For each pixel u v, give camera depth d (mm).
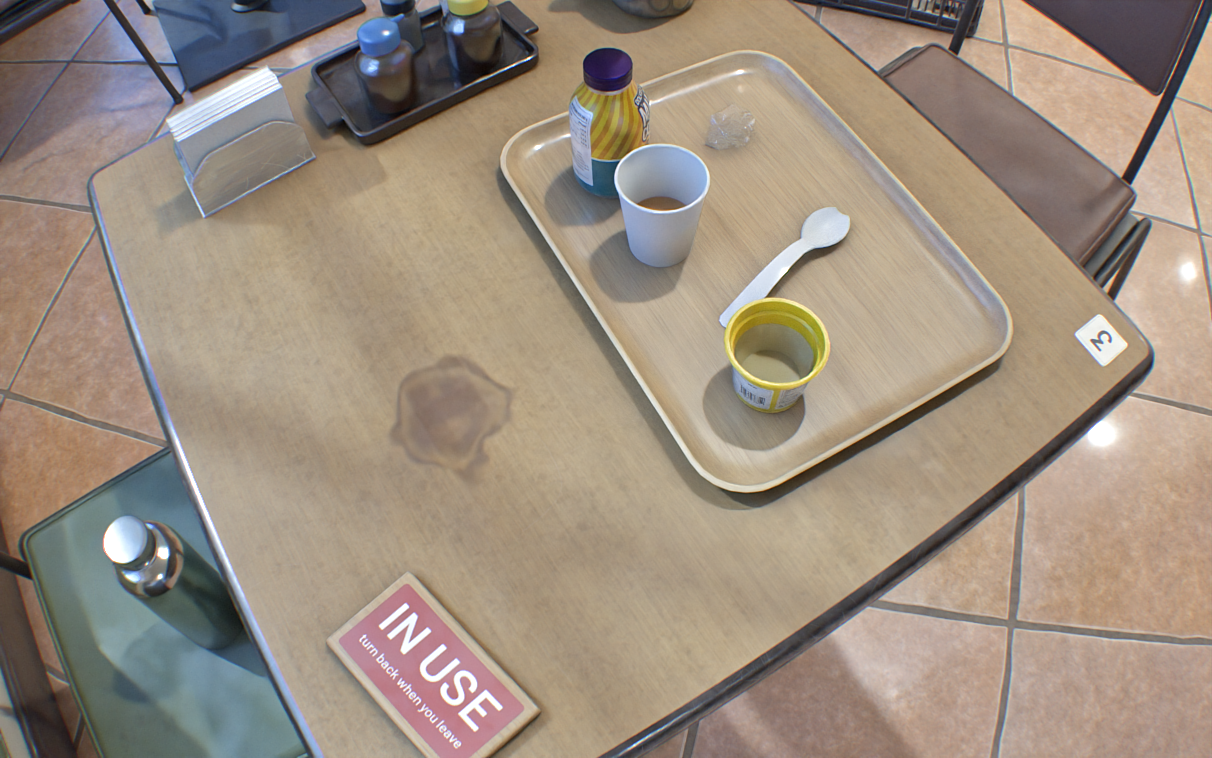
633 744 601
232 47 2056
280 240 833
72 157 1934
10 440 1550
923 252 799
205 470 714
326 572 669
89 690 858
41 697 1236
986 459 699
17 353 1653
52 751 1157
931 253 798
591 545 676
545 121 873
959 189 843
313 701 618
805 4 2096
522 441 722
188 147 789
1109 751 1203
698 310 774
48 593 916
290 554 677
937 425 717
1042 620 1331
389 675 617
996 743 1237
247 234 839
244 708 854
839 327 761
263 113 815
